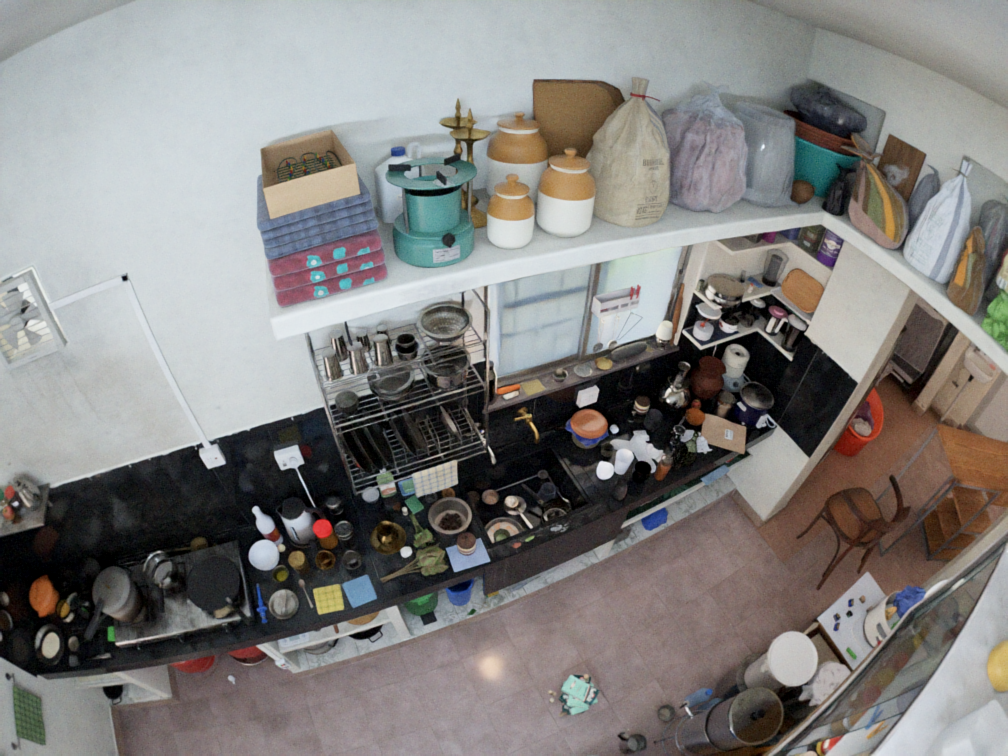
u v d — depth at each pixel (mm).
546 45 1338
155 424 1564
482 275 1232
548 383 2485
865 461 3465
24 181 836
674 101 1664
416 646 2467
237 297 1445
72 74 755
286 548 2074
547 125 1501
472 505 2325
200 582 1746
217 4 863
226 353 1548
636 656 2440
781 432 2715
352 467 2200
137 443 1568
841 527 2516
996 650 507
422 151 1424
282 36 1010
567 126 1531
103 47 764
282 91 1113
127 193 1057
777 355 2760
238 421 1749
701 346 2553
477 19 1202
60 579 1600
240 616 1635
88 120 864
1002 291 1123
